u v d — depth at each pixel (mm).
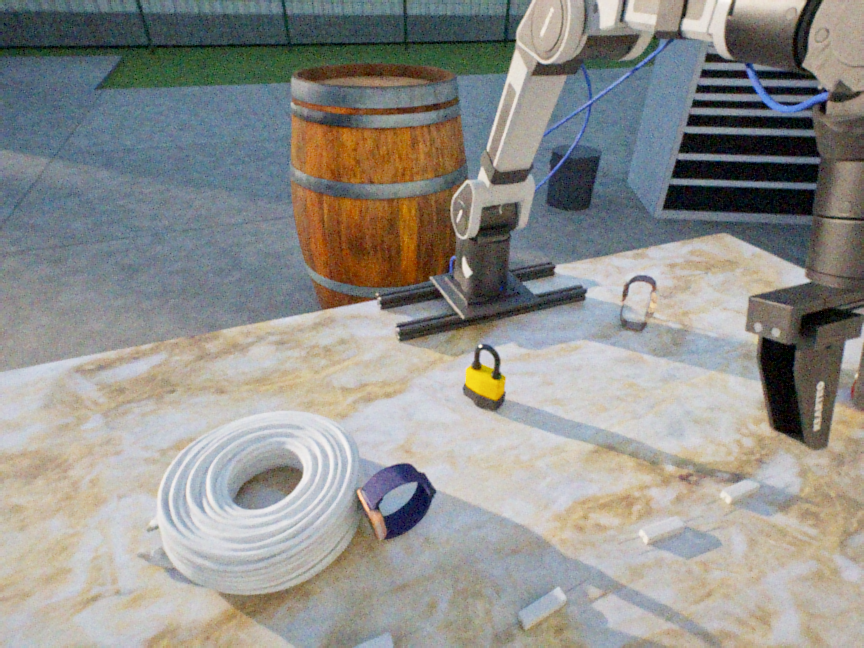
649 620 389
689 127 2857
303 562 389
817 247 281
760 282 848
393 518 455
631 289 821
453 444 535
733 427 563
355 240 1619
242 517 399
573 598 402
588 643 374
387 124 1461
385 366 643
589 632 381
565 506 473
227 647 369
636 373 640
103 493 477
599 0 391
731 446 539
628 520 462
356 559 426
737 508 475
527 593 404
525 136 570
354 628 380
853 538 452
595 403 592
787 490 493
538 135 577
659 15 345
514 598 401
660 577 417
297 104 1546
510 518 461
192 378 618
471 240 696
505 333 710
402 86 1434
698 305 782
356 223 1587
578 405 588
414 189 1562
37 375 618
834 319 260
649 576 418
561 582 412
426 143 1533
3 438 533
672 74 2986
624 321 730
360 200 1551
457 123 1638
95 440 532
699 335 714
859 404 330
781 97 2735
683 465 516
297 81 1512
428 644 372
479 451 527
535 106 538
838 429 564
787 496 487
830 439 551
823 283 279
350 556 428
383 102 1436
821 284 280
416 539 442
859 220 259
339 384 613
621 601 400
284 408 576
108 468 502
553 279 846
